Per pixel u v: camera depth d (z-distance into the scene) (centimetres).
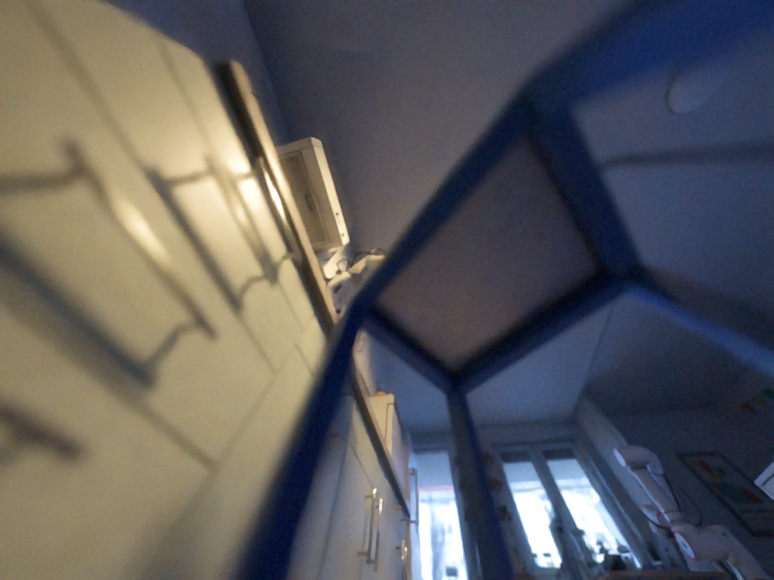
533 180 29.4
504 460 308.2
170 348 24.5
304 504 15.4
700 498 232.4
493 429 335.4
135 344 21.6
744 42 9.2
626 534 229.4
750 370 253.8
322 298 59.1
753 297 212.6
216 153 34.3
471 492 32.0
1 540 13.9
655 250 193.9
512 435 322.7
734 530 211.0
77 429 17.4
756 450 253.0
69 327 17.8
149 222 24.2
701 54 10.5
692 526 122.5
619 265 31.3
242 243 36.9
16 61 17.0
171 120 28.2
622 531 231.8
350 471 66.1
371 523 67.8
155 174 25.5
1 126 16.0
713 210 176.2
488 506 30.0
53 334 17.0
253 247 34.3
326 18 132.6
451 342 44.2
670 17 10.5
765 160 158.6
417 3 128.2
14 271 15.7
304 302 53.8
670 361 257.5
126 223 19.3
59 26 19.6
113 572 18.2
